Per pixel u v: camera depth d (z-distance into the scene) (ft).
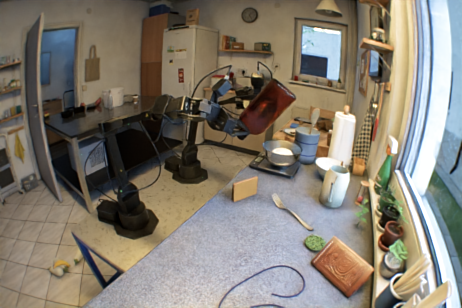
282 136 5.925
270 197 2.613
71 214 5.619
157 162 9.664
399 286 0.884
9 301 1.807
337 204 2.367
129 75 10.966
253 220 2.211
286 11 8.737
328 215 2.270
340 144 3.135
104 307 1.058
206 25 10.848
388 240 1.431
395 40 1.968
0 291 1.839
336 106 9.260
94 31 7.928
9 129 5.193
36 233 4.320
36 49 4.036
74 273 3.644
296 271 1.561
